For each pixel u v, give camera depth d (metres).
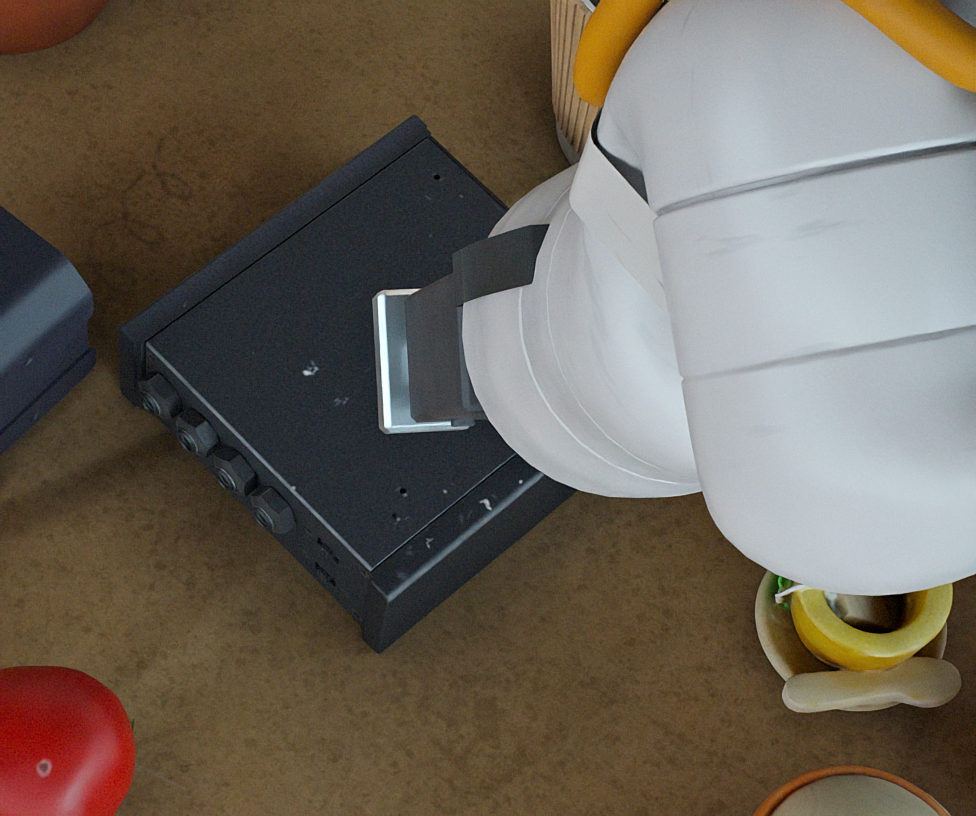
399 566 0.869
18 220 0.885
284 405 0.893
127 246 0.970
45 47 1.006
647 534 0.937
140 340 0.899
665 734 0.901
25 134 0.988
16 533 0.911
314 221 0.929
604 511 0.939
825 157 0.394
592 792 0.888
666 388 0.485
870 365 0.394
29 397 0.902
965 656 0.927
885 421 0.394
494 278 0.549
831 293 0.395
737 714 0.908
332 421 0.892
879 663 0.892
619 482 0.555
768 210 0.399
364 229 0.930
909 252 0.393
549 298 0.510
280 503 0.886
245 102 1.006
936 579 0.413
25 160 0.983
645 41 0.424
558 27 0.939
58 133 0.990
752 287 0.402
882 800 0.812
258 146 0.997
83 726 0.814
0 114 0.991
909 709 0.915
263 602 0.909
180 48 1.014
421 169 0.944
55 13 0.985
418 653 0.906
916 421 0.393
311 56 1.019
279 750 0.884
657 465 0.511
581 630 0.916
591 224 0.476
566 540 0.932
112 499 0.921
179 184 0.985
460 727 0.895
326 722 0.890
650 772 0.894
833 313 0.395
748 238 0.402
